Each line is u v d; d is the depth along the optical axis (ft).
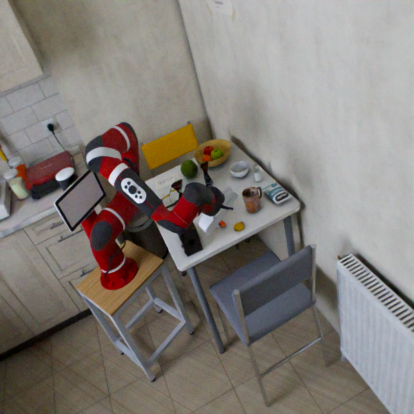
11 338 8.158
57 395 7.551
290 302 5.654
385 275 4.557
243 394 6.516
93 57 7.515
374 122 3.627
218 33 6.307
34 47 6.842
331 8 3.537
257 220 5.832
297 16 4.079
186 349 7.479
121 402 7.051
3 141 7.679
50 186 7.203
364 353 5.267
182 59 8.161
